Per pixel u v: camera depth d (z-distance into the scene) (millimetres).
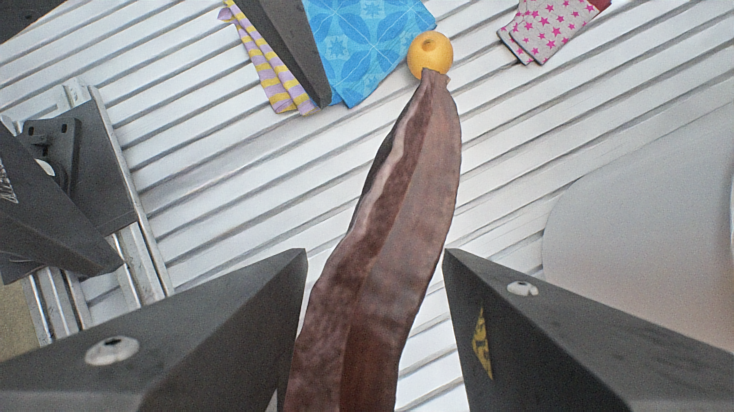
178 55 522
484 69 488
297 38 102
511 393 65
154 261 456
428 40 418
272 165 485
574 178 456
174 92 513
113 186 444
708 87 477
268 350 81
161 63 522
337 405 114
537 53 476
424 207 123
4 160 101
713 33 476
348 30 482
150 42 529
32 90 528
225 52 518
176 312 61
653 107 465
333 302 113
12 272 434
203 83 517
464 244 451
